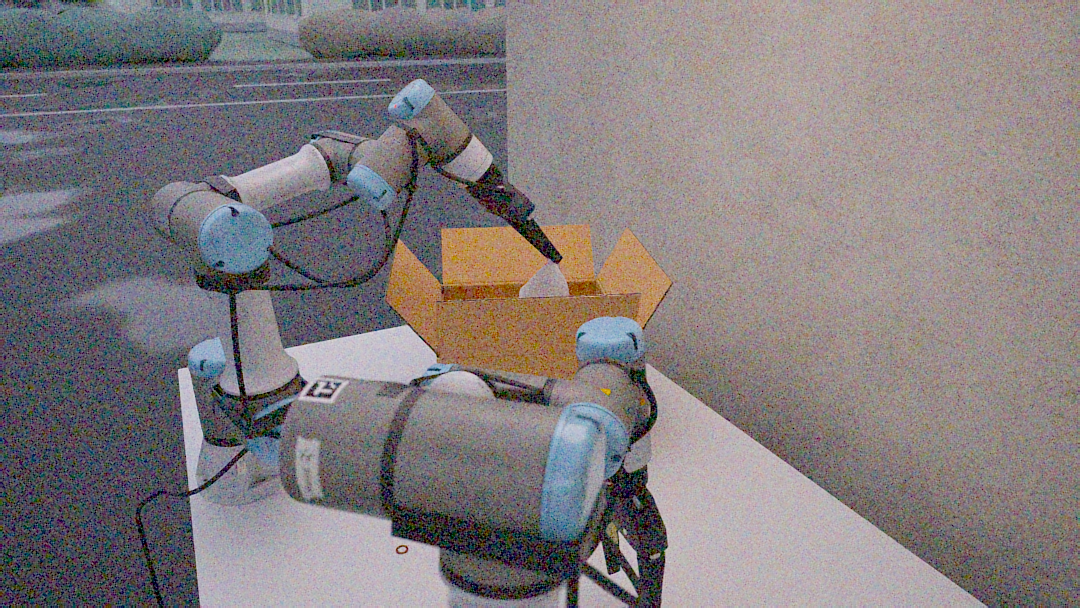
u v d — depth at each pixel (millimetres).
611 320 667
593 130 1634
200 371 908
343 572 849
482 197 963
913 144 918
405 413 379
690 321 1418
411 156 880
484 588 365
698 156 1312
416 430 370
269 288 764
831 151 1038
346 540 900
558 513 346
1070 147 753
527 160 1981
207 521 931
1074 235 763
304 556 873
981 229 855
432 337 1007
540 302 933
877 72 948
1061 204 770
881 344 1014
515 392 585
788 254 1149
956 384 918
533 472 350
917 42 889
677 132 1356
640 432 606
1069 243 769
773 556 878
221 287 756
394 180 871
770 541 902
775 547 892
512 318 947
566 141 1759
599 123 1606
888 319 996
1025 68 780
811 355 1139
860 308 1037
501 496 352
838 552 884
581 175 1719
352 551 882
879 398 1032
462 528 358
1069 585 828
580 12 1601
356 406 385
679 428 1144
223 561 864
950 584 835
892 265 976
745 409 1309
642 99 1441
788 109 1098
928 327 942
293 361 866
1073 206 759
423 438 367
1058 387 804
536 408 381
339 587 827
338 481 375
